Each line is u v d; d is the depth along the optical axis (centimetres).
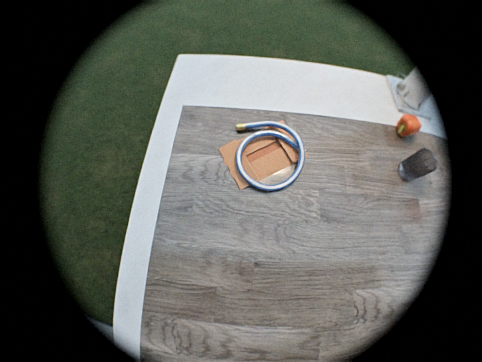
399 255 46.7
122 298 42.0
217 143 57.2
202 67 68.6
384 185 53.7
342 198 52.1
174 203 50.6
